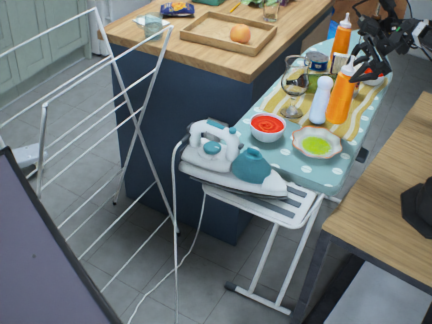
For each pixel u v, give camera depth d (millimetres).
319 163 1176
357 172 2504
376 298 1568
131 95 1842
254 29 1733
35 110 2838
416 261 1001
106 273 1903
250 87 1528
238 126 1287
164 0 1964
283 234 2130
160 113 1816
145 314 1758
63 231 2071
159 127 1865
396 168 1265
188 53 1557
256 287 1889
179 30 1630
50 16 2851
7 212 757
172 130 1836
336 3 4668
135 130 1824
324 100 1249
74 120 2767
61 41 3048
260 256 2022
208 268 1958
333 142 1233
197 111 1710
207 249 2041
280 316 1779
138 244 2041
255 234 2123
